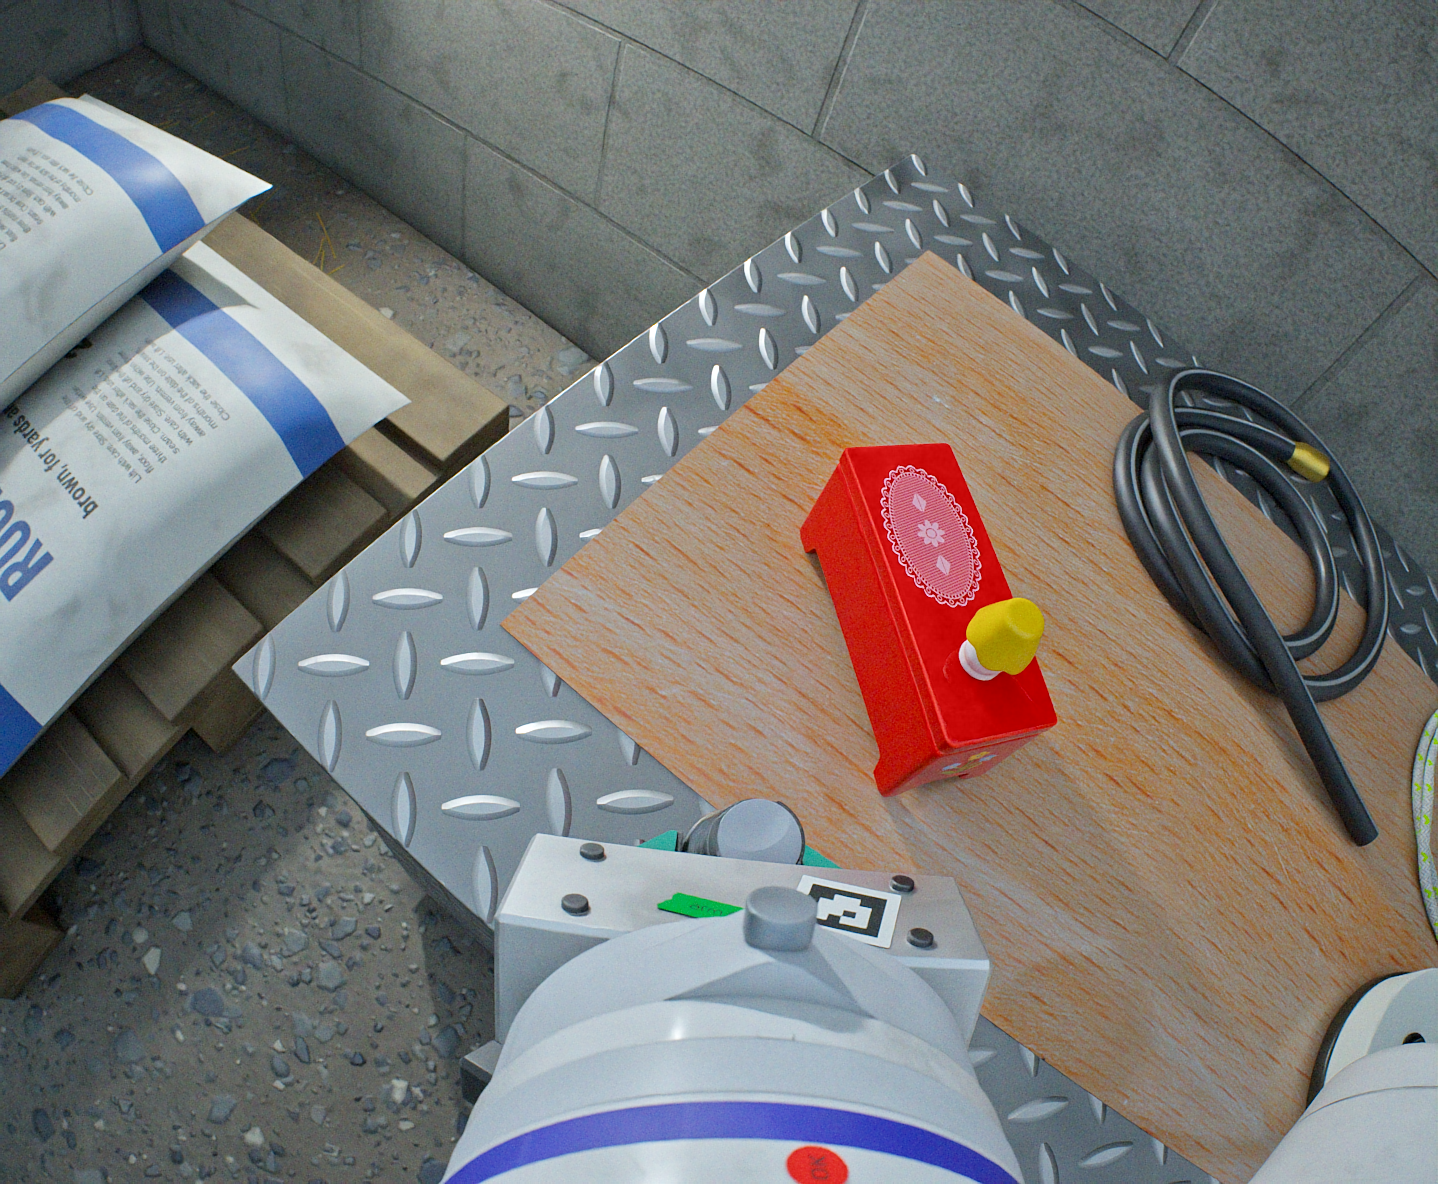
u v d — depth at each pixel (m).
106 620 0.601
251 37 1.067
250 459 0.675
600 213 0.918
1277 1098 0.328
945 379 0.486
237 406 0.672
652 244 0.905
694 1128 0.093
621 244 0.934
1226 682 0.434
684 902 0.190
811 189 0.736
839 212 0.542
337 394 0.738
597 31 0.738
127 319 0.672
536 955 0.176
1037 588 0.431
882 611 0.341
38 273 0.547
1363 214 0.452
